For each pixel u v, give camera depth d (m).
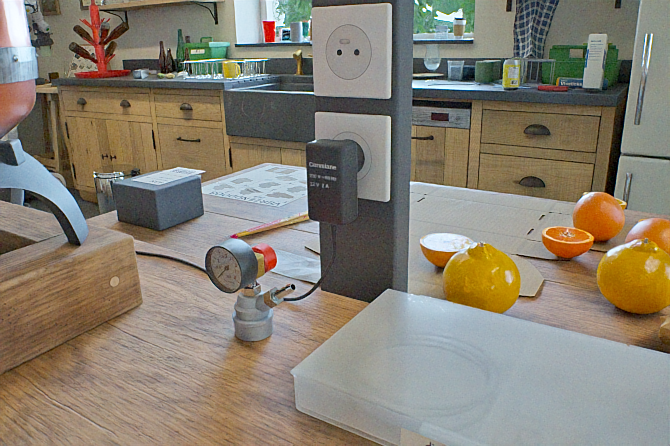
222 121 2.954
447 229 0.898
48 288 0.450
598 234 0.802
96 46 3.620
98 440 0.353
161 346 0.465
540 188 2.129
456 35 2.725
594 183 2.013
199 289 0.572
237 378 0.419
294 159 2.758
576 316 0.616
